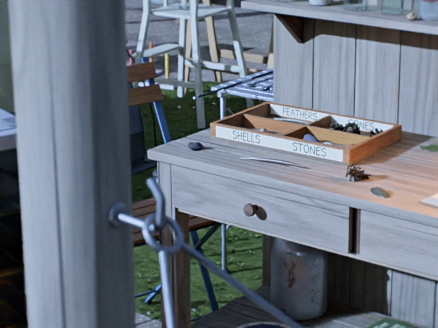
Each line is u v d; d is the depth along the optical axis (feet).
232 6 21.030
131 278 4.272
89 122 3.953
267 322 11.501
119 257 4.165
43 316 4.184
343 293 12.081
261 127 11.105
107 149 4.015
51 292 4.139
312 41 11.557
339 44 11.374
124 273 4.202
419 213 9.031
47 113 3.935
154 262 14.844
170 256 10.853
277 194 9.865
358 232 9.536
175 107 21.757
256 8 11.173
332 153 10.175
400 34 10.942
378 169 10.036
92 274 4.111
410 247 9.187
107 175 4.038
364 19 10.480
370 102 11.320
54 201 4.023
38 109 3.945
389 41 11.029
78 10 3.831
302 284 11.386
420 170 10.002
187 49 22.556
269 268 12.256
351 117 11.020
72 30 3.844
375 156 10.378
